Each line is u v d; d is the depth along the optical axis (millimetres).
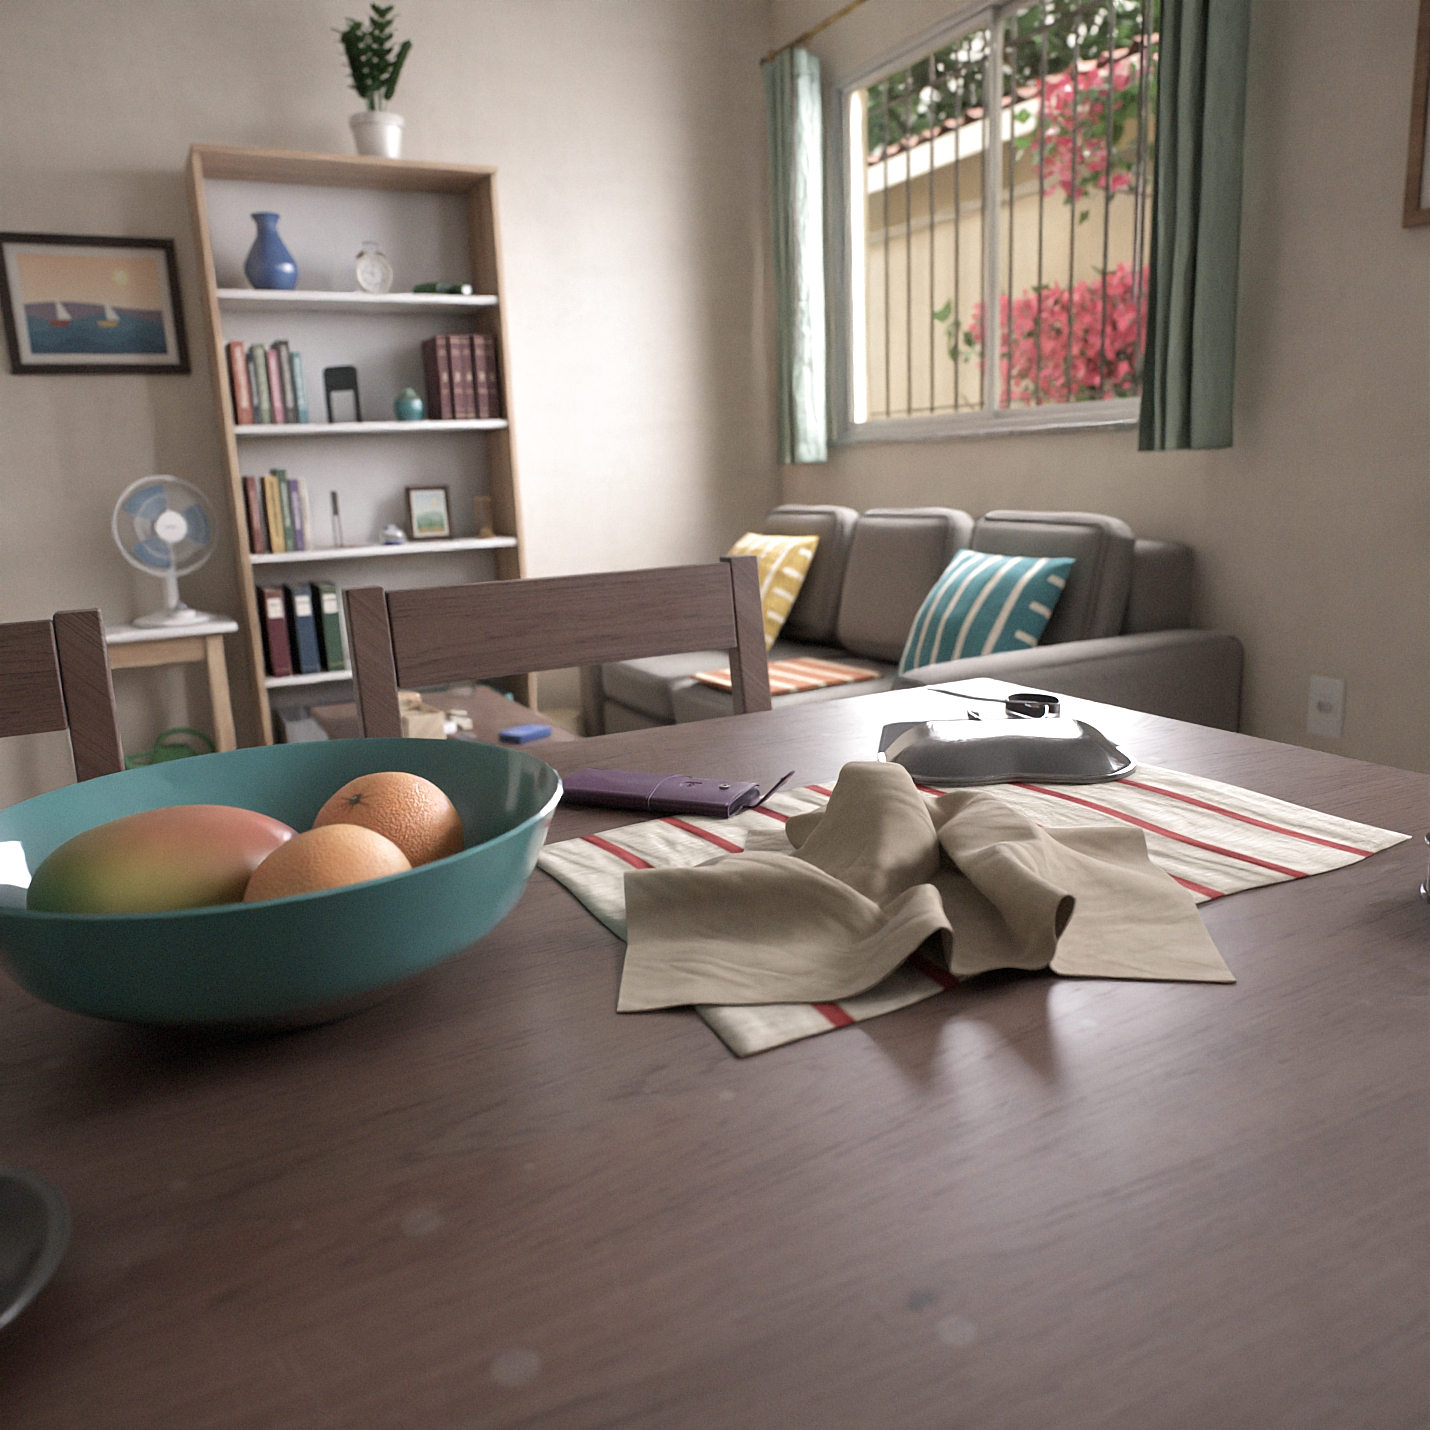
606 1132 416
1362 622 2293
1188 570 2570
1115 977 519
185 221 3212
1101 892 597
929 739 865
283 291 3102
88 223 3110
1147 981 515
